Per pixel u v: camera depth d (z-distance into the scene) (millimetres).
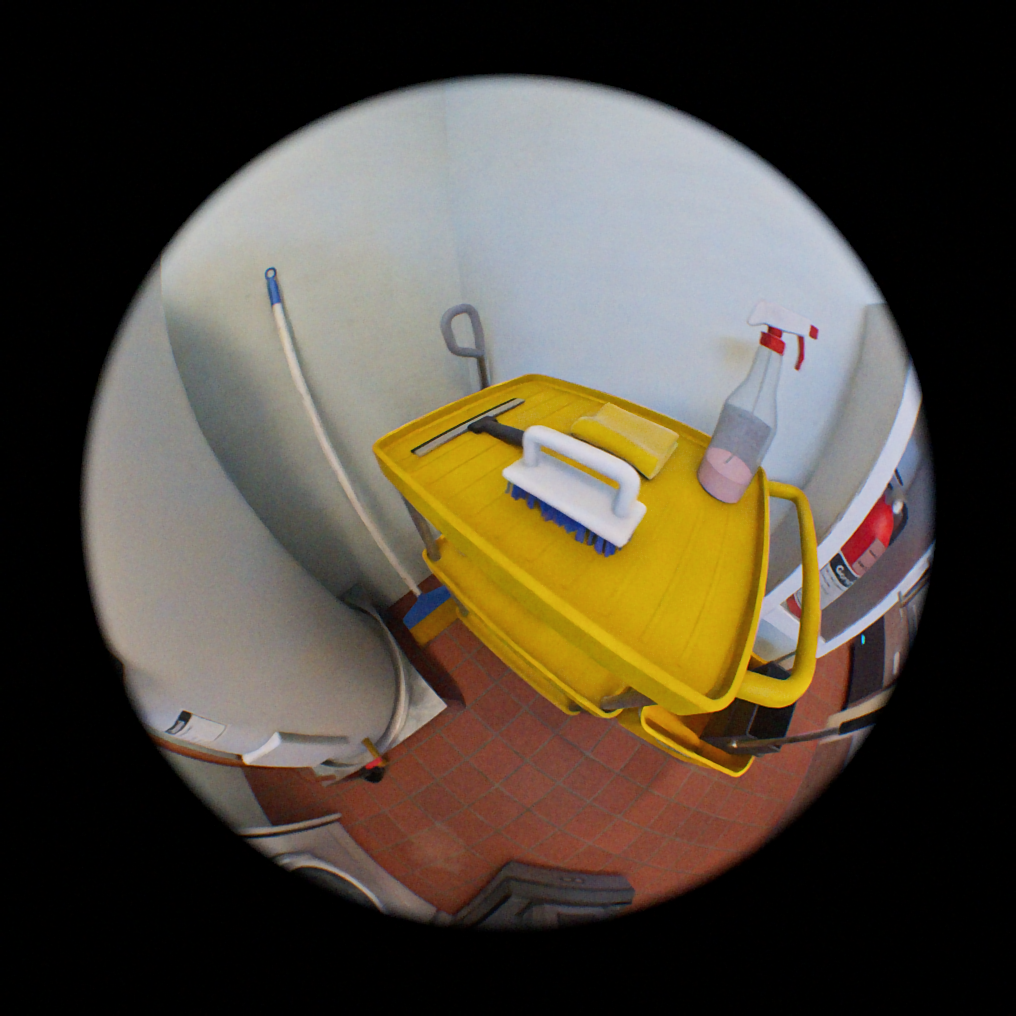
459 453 393
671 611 198
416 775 555
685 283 266
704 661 156
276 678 213
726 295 226
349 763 388
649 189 159
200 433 181
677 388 410
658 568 232
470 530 256
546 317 519
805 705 365
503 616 523
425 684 617
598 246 319
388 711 495
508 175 262
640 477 332
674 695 134
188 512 135
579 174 199
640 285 329
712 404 371
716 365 322
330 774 341
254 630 205
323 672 322
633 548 253
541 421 453
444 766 598
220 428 329
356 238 325
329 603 465
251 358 323
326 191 163
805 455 249
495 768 599
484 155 221
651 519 279
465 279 586
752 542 234
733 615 179
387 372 630
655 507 291
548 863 239
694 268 234
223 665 131
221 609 159
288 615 291
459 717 753
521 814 443
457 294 631
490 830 386
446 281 579
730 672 134
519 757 630
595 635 174
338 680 354
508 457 376
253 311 262
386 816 380
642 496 306
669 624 189
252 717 143
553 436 241
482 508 306
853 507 114
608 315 418
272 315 307
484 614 527
